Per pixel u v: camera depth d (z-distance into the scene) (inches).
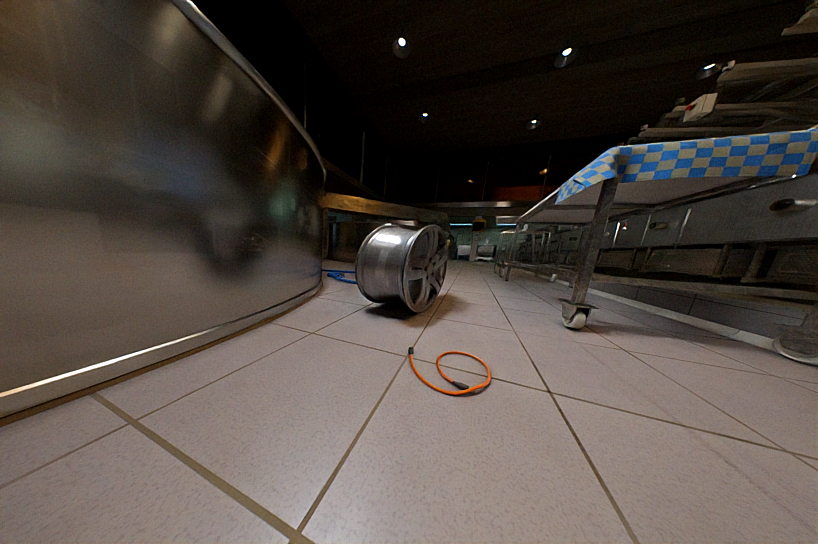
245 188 18.67
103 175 10.96
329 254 138.38
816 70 48.26
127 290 12.37
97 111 10.51
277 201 22.92
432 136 243.95
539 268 42.64
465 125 219.25
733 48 117.30
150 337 13.65
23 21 8.54
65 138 9.79
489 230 386.33
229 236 17.75
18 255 9.17
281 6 117.85
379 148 249.70
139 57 11.55
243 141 17.93
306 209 30.03
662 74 147.05
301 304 30.47
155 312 13.70
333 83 163.99
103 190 11.03
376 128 234.90
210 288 16.79
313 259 35.09
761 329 25.92
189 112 13.98
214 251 16.71
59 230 10.00
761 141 19.25
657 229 63.41
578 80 156.21
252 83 18.11
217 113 15.62
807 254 33.24
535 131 221.98
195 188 14.88
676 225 57.63
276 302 24.70
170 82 12.88
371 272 25.75
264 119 19.83
